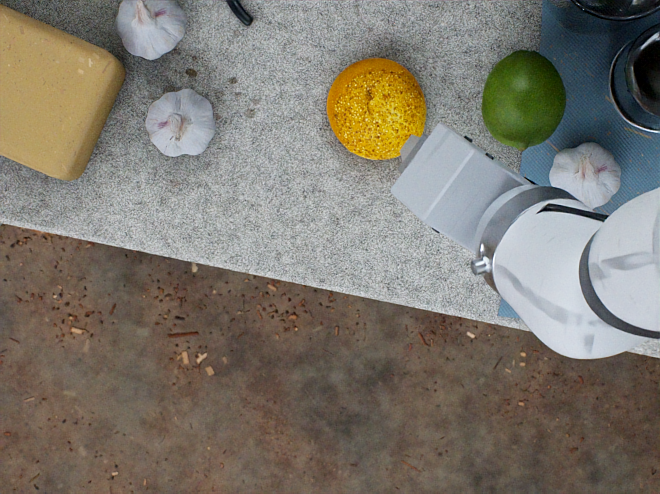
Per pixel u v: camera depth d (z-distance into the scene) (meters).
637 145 1.263
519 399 2.118
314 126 1.271
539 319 0.991
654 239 0.872
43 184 1.277
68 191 1.276
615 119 1.263
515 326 1.266
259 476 2.127
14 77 1.214
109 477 2.132
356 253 1.268
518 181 1.059
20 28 1.214
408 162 1.082
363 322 2.126
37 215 1.276
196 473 2.129
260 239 1.271
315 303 2.129
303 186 1.271
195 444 2.130
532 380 2.118
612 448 2.113
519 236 1.014
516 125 1.210
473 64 1.268
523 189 1.056
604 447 2.114
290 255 1.270
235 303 2.132
